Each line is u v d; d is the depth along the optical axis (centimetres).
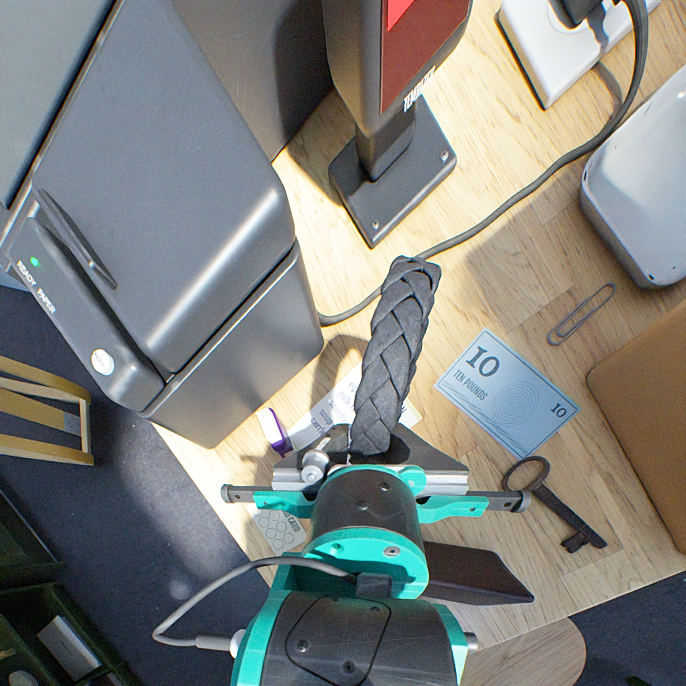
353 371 26.6
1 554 134.3
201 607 145.6
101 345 18.2
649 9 17.6
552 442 24.6
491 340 23.7
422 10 14.1
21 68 15.7
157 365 20.7
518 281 22.4
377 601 7.1
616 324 21.8
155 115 14.1
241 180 14.0
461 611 30.0
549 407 24.0
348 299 25.2
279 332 21.5
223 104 13.5
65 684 164.7
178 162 14.4
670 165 19.1
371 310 25.1
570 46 18.4
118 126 14.6
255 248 15.5
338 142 22.7
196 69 13.3
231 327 19.0
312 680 5.4
